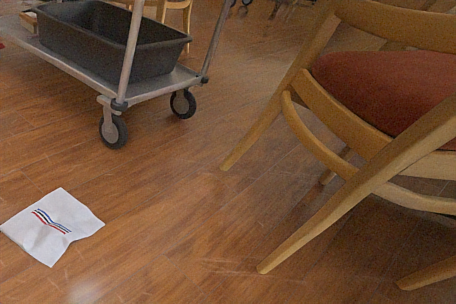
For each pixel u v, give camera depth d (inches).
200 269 32.24
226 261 32.91
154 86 42.84
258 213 37.76
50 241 33.35
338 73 25.62
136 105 53.32
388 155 20.66
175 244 34.34
